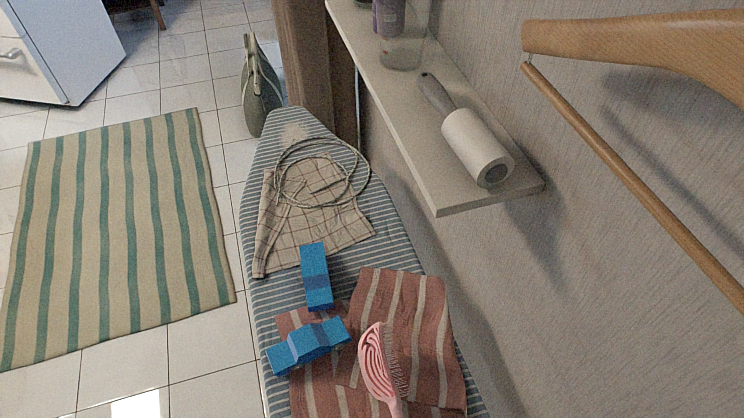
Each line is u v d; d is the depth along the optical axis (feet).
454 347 2.637
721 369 1.312
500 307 2.687
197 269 6.231
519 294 2.415
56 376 5.342
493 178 1.857
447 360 2.589
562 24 1.239
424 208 3.654
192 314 5.797
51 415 5.065
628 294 1.612
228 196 7.094
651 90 1.320
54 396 5.196
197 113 8.365
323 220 3.277
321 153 3.719
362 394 2.500
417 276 2.964
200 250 6.427
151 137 7.976
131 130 8.088
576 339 1.994
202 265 6.268
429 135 2.137
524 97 1.946
